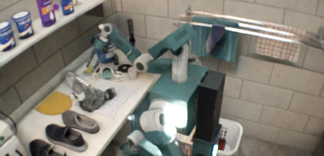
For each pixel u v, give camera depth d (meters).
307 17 1.552
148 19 2.138
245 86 2.098
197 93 1.168
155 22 2.125
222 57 1.798
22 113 1.446
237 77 2.086
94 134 1.341
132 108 1.512
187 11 1.821
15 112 1.389
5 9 1.197
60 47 1.687
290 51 1.642
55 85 1.692
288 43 1.614
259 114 2.195
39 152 1.157
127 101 1.560
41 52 1.530
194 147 1.306
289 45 1.619
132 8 2.140
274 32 1.615
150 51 1.080
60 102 1.556
